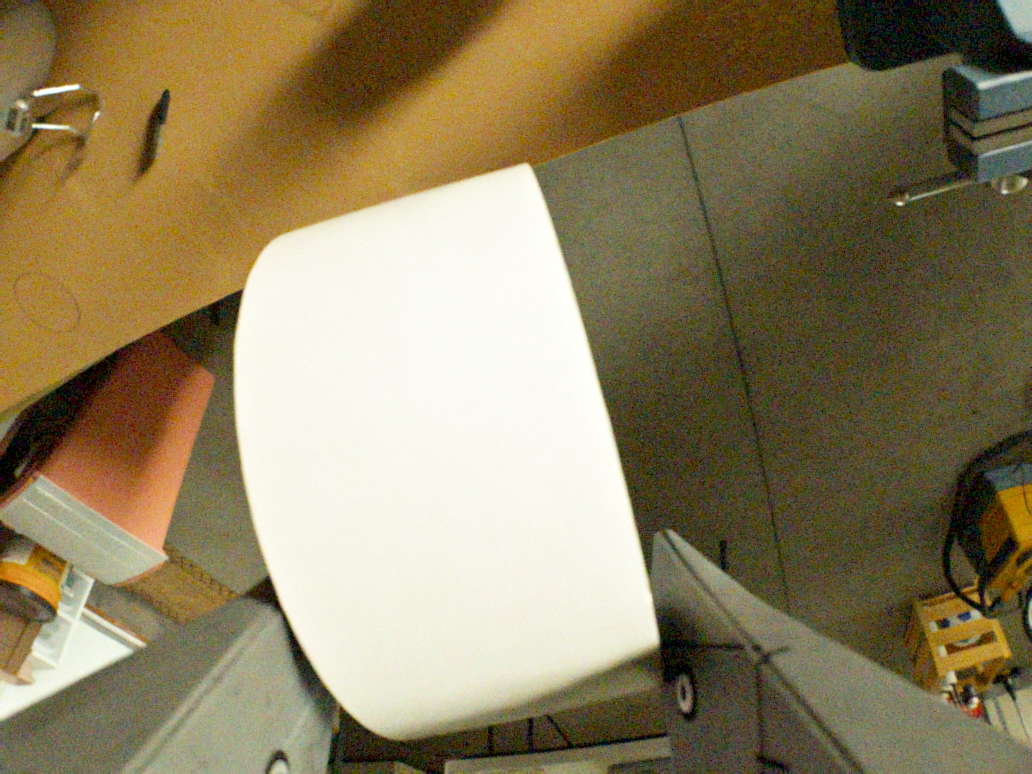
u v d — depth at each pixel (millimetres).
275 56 333
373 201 405
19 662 1703
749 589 2604
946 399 1772
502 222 77
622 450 1911
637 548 68
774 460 1962
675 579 89
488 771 1996
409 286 74
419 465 67
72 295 449
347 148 378
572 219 1349
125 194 390
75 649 2286
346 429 68
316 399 69
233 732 55
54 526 1160
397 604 69
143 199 394
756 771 59
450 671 73
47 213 394
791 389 1732
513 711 83
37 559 1557
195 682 53
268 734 64
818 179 1273
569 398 67
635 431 1849
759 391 1736
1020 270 1426
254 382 71
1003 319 1544
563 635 72
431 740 4315
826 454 1947
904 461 1988
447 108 362
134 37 315
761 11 319
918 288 1476
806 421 1830
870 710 51
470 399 68
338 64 339
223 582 2543
